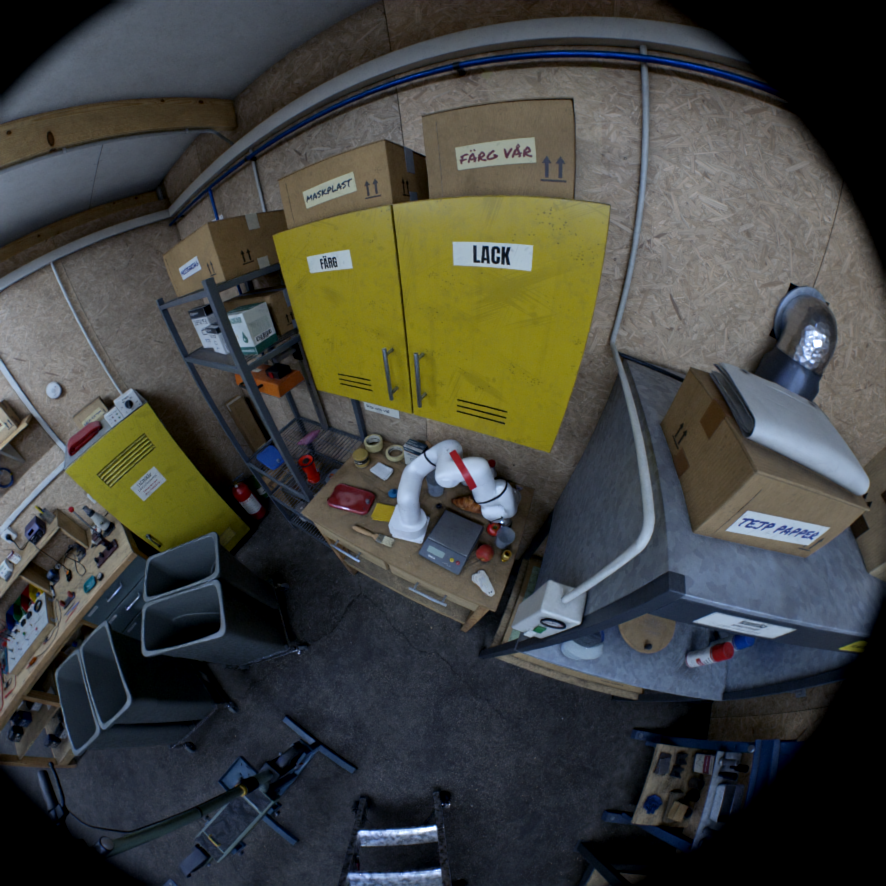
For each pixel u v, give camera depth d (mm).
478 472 726
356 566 1546
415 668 1281
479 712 1025
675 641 530
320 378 984
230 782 603
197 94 406
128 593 1045
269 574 1834
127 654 722
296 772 777
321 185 508
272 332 914
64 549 1000
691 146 190
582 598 417
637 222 382
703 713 513
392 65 334
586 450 858
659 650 520
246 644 986
